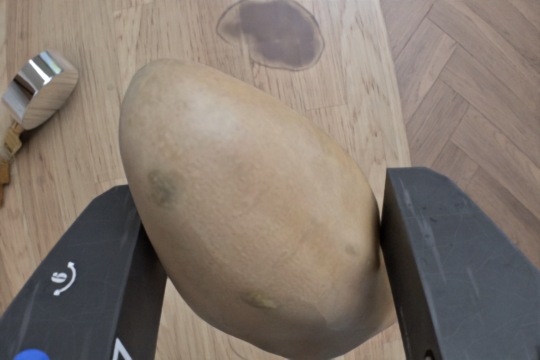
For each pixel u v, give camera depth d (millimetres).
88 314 85
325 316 106
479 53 1400
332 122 449
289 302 98
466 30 1391
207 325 449
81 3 419
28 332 81
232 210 86
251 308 98
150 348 102
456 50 1392
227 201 86
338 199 102
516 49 1412
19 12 412
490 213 1433
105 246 99
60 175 427
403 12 1369
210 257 90
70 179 429
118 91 428
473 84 1403
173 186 84
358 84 449
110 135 430
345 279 104
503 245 93
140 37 427
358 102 450
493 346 74
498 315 79
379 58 450
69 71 378
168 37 430
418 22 1375
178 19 430
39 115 390
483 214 101
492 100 1412
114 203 111
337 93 448
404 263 101
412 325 95
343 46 446
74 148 427
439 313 81
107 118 429
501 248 92
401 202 106
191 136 83
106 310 86
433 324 79
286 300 97
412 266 94
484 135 1416
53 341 79
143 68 91
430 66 1386
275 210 90
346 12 444
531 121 1431
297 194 92
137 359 92
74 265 95
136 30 426
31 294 89
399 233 105
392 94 453
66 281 92
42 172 425
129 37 426
